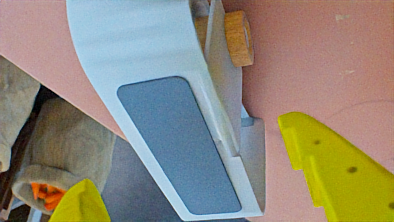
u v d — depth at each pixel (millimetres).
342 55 140
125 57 85
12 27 142
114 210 2516
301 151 68
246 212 128
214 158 106
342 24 129
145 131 101
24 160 1485
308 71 148
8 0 132
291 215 243
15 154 1797
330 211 55
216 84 91
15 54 153
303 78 151
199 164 109
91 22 84
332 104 161
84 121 1583
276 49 141
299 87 155
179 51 82
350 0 121
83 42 86
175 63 85
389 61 139
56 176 1389
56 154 1447
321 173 62
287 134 76
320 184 61
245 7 128
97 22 83
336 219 53
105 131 1651
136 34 82
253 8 128
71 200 84
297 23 131
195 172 112
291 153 79
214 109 94
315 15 128
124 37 83
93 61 87
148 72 87
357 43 135
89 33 85
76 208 80
